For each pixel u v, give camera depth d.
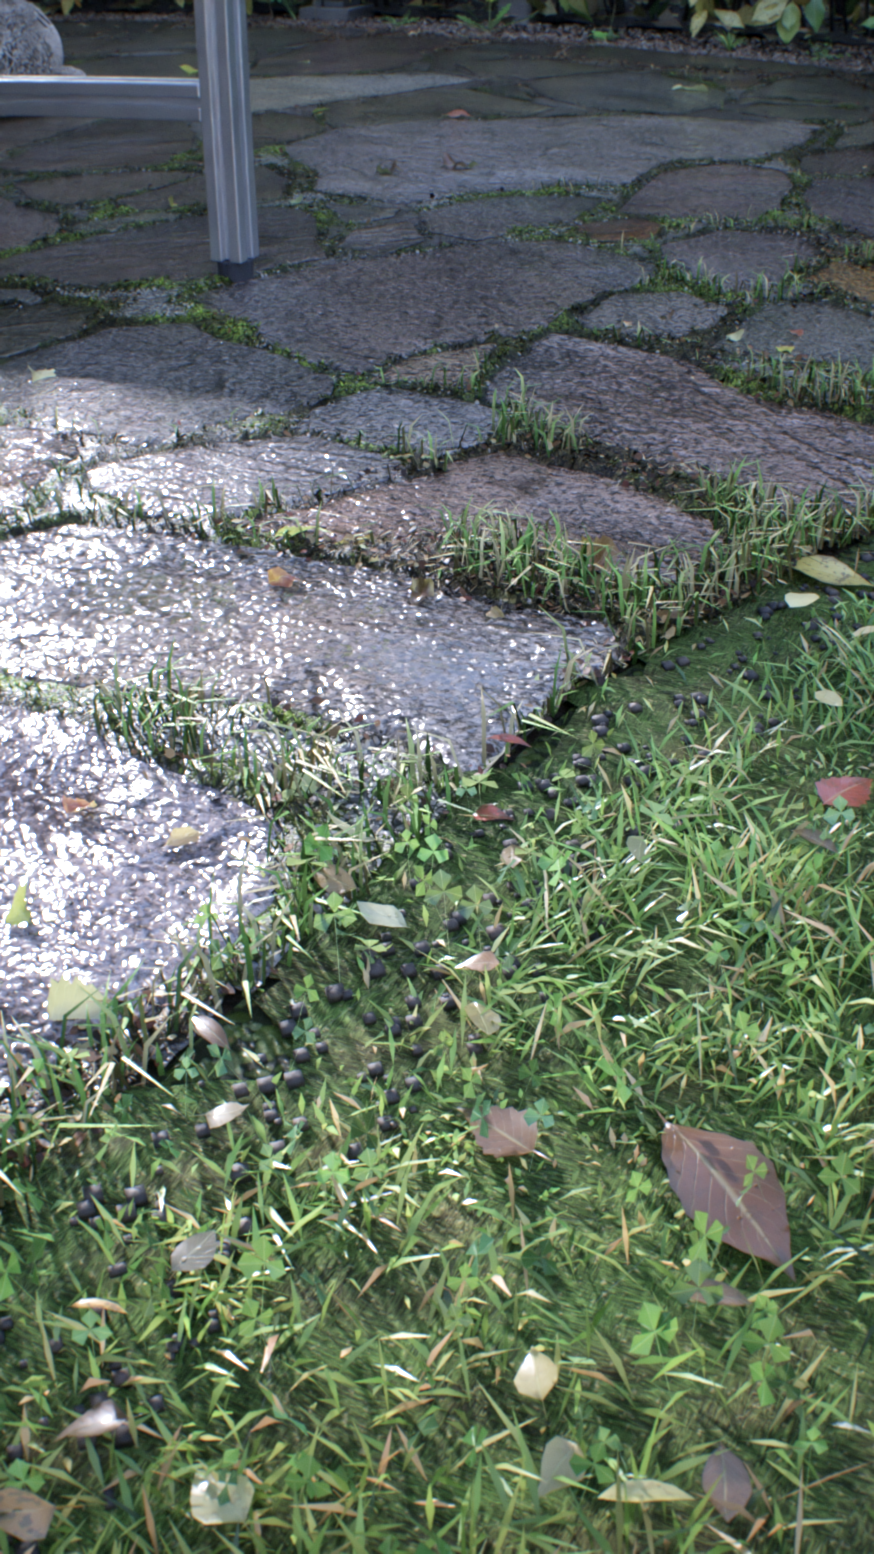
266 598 1.006
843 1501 0.466
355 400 1.338
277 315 1.567
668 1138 0.590
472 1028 0.655
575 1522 0.461
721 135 2.503
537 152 2.343
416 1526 0.460
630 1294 0.537
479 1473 0.461
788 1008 0.665
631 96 2.873
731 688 0.902
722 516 1.069
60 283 1.688
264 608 0.994
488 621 0.976
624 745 0.843
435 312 1.571
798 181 2.155
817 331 1.524
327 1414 0.497
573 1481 0.456
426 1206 0.561
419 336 1.499
